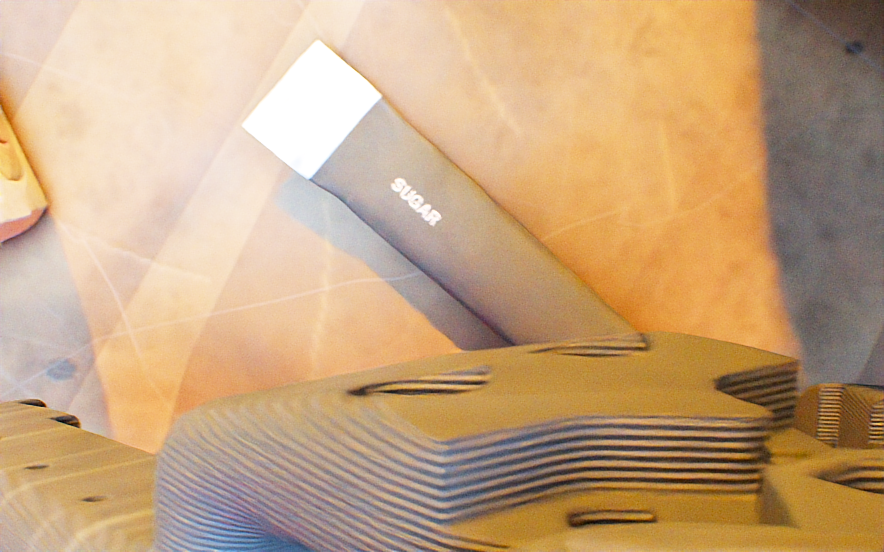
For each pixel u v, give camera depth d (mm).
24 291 152
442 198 142
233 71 146
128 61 146
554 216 149
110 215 150
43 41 146
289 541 55
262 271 151
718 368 55
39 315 153
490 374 53
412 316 152
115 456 93
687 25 143
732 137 146
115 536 74
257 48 145
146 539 72
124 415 155
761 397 56
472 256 143
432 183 142
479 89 146
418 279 151
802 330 151
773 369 56
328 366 153
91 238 151
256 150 148
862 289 149
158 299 152
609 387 52
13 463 92
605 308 146
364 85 141
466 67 145
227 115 147
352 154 142
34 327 153
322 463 50
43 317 153
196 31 145
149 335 153
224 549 60
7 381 155
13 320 153
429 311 151
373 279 151
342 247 150
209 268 151
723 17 143
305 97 141
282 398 57
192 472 59
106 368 154
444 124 147
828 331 151
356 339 152
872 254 148
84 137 148
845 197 147
